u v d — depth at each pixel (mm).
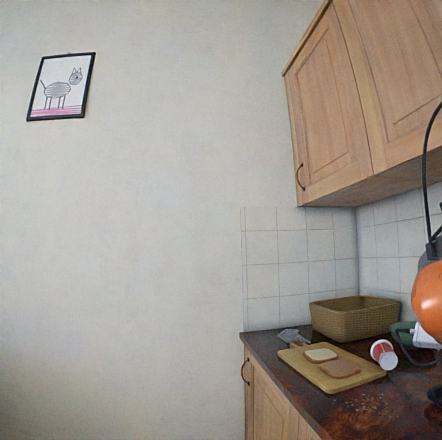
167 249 1163
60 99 1169
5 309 997
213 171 1245
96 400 1006
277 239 1240
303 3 1526
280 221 1255
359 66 754
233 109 1309
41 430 924
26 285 1034
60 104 1166
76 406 983
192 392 1083
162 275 1143
